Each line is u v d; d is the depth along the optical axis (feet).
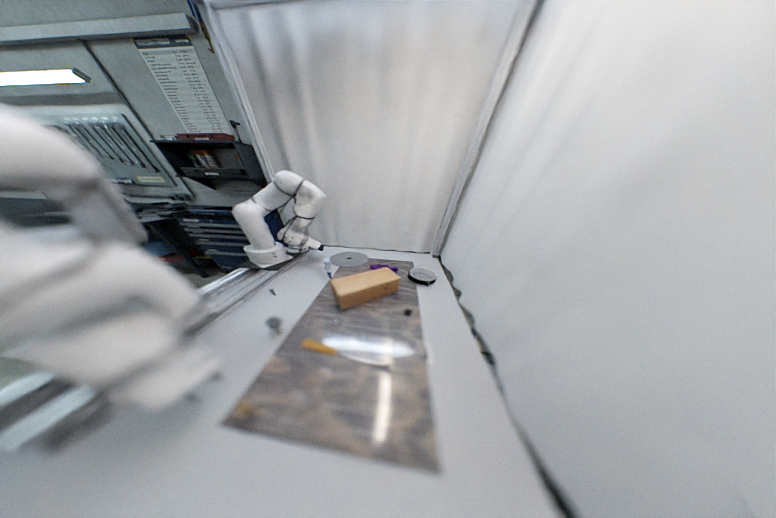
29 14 3.299
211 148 4.614
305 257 2.581
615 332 0.544
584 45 0.800
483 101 1.536
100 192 0.597
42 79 3.703
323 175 2.254
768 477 0.312
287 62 1.582
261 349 1.160
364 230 2.764
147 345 0.585
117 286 0.485
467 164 1.835
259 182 4.929
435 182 2.089
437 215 2.407
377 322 1.399
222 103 3.913
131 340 0.562
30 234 0.692
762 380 0.320
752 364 0.330
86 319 0.530
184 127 4.333
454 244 2.138
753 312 0.342
